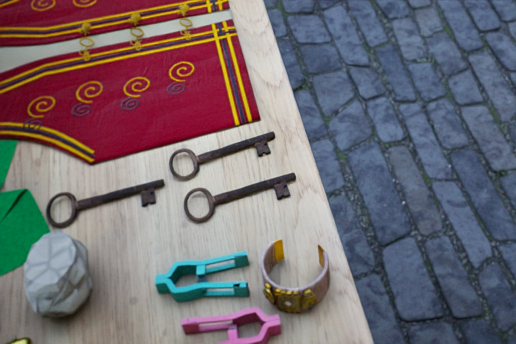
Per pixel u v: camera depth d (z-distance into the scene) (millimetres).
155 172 889
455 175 1810
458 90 2011
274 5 2278
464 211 1726
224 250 811
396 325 1522
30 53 1038
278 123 947
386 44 2152
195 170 883
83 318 753
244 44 1056
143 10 1104
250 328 746
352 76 2050
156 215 844
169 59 1027
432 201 1749
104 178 882
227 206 854
